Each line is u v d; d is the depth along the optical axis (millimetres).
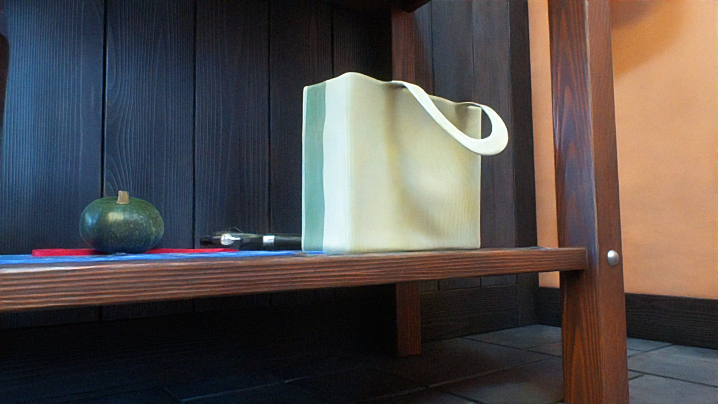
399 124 565
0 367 625
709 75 950
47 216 665
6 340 631
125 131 725
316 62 916
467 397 663
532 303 1216
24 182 653
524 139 1239
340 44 948
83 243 687
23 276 289
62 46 688
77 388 670
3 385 626
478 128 650
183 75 777
